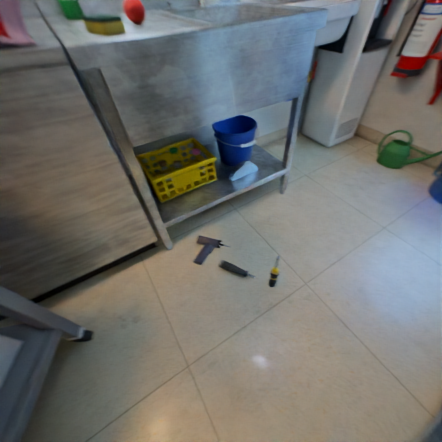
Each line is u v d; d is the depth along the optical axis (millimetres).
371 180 1488
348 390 749
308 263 1080
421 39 1218
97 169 701
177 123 739
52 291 993
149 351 846
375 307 927
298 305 944
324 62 1482
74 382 792
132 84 604
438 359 803
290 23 731
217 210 1346
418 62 1280
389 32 1369
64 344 875
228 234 1218
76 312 957
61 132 594
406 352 818
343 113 1567
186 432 694
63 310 965
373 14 1179
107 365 821
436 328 869
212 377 784
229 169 1286
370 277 1019
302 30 769
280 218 1285
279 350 833
